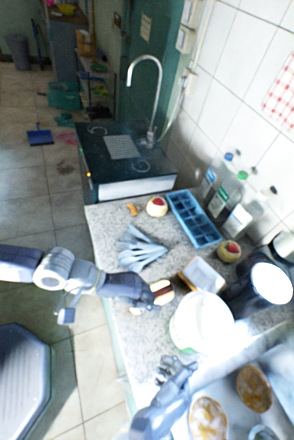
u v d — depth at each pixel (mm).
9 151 2100
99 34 2203
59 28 2392
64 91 2550
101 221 761
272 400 628
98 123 1003
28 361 945
